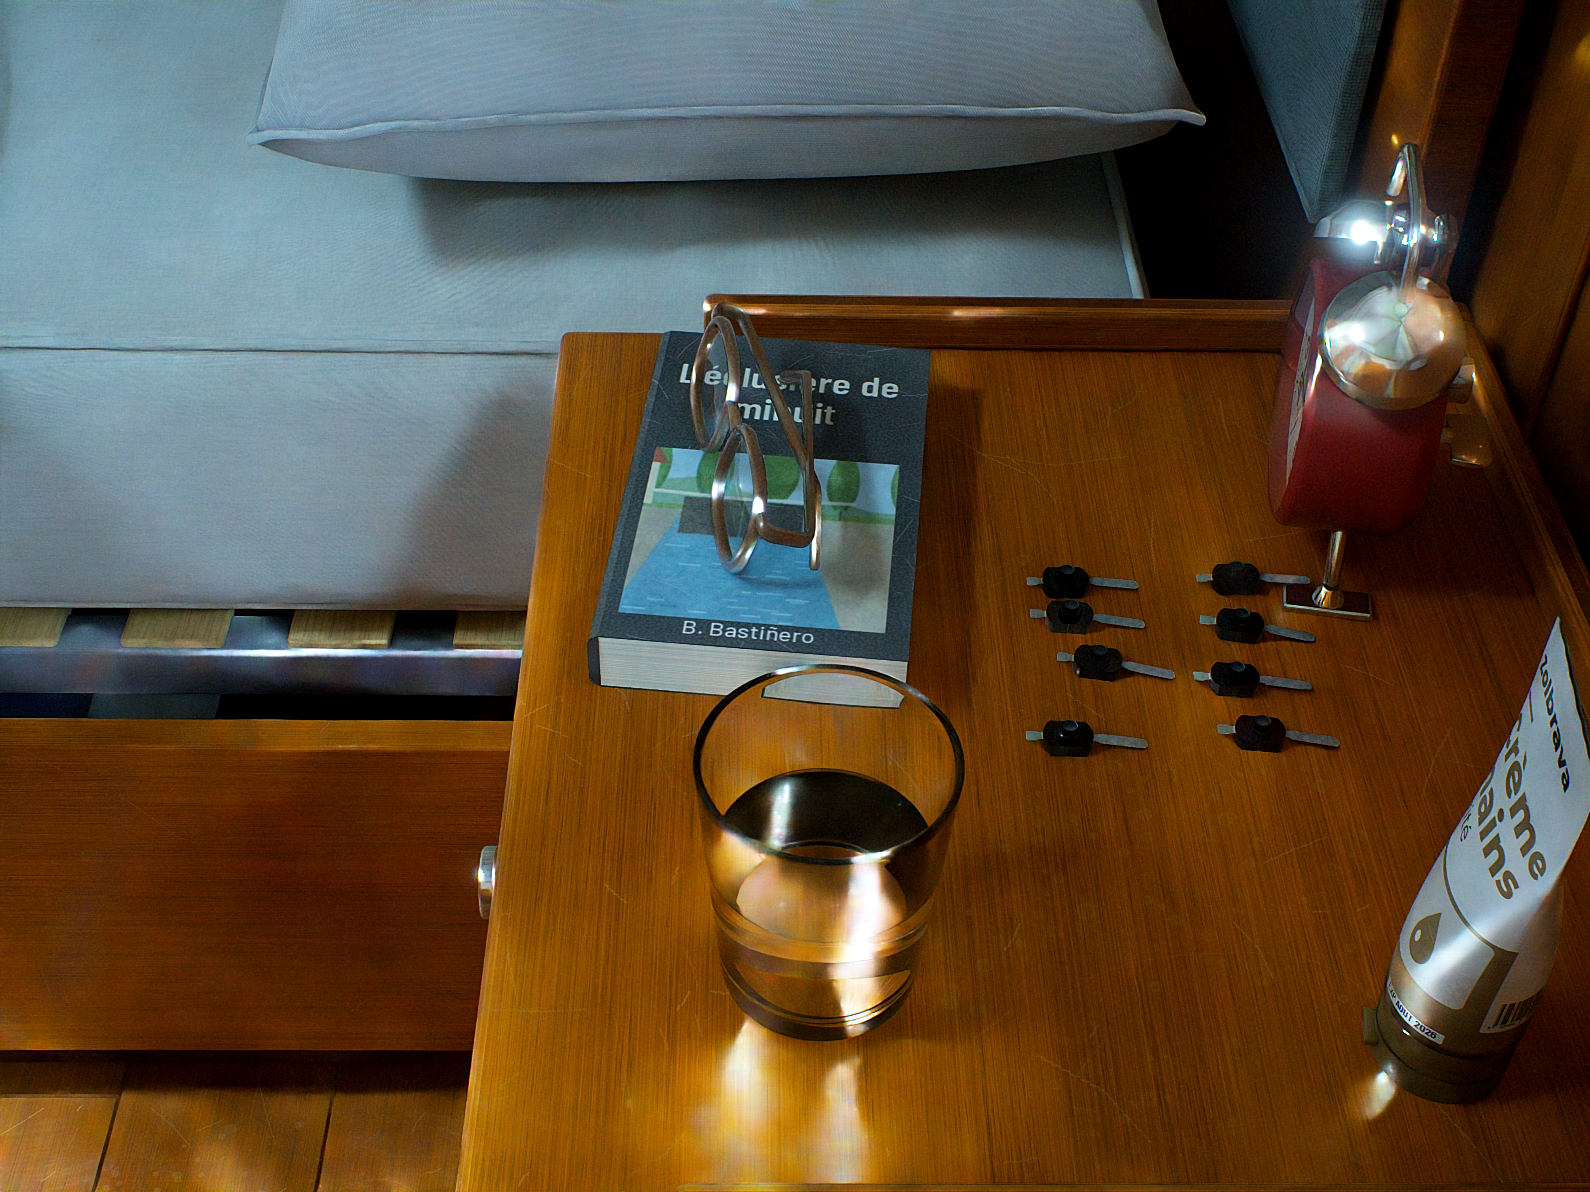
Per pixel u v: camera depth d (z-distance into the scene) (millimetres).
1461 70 796
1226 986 605
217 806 1078
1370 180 883
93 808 1077
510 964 605
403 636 1061
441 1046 1228
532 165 920
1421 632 722
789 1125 566
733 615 684
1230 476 785
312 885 1123
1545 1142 568
